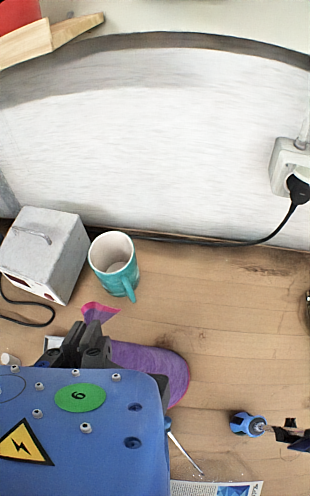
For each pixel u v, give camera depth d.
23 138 0.410
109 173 0.468
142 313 0.479
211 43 0.247
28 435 0.058
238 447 0.343
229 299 0.485
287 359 0.416
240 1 0.160
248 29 0.187
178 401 0.363
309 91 0.264
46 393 0.085
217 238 0.577
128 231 0.573
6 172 0.492
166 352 0.348
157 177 0.460
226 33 0.198
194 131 0.368
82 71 0.299
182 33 0.241
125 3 0.179
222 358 0.429
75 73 0.301
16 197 0.564
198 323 0.465
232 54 0.254
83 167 0.462
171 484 0.312
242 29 0.189
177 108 0.339
